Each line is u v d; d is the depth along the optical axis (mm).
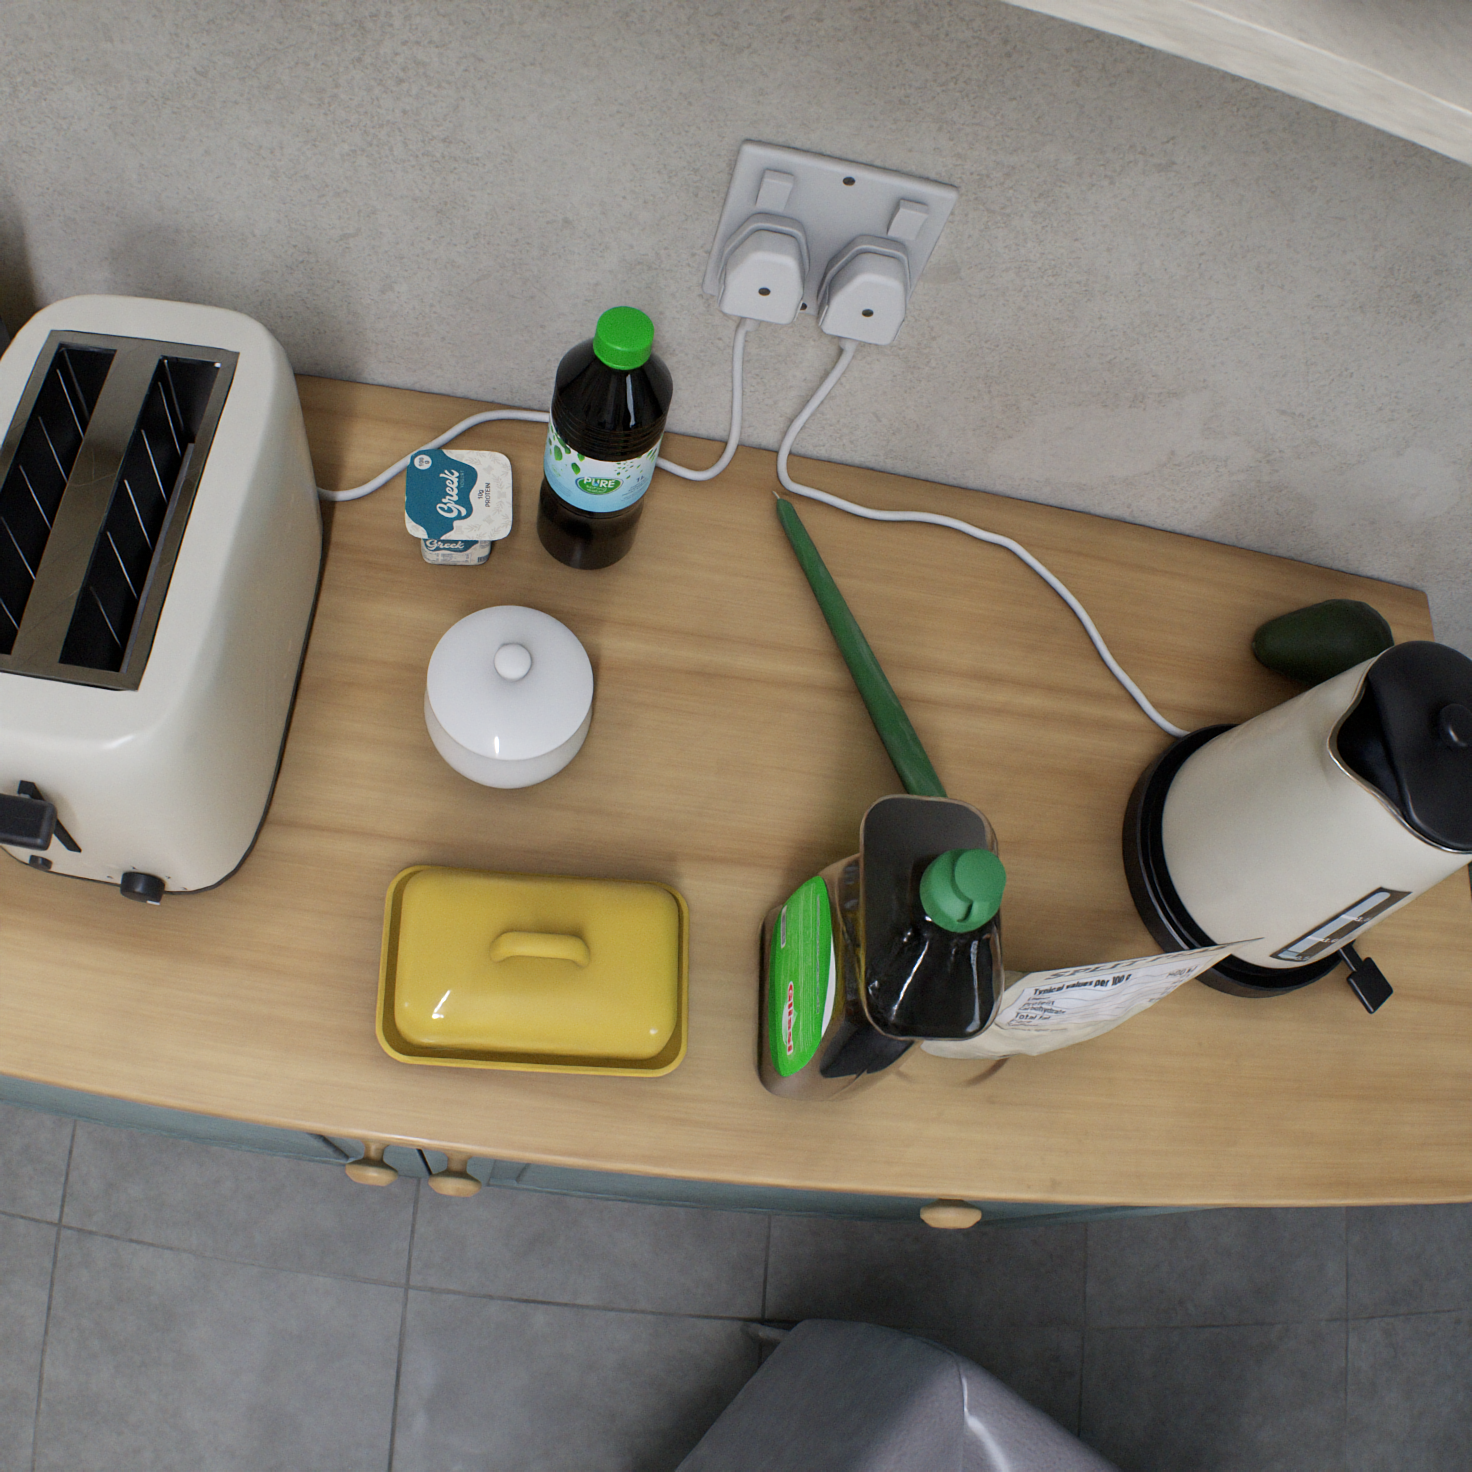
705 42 577
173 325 597
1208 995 786
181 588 547
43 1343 1289
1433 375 740
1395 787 768
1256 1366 1580
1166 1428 1525
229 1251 1386
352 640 757
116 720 518
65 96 602
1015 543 879
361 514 790
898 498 880
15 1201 1344
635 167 655
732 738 785
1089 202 651
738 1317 1485
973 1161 716
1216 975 770
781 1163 694
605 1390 1418
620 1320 1455
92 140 633
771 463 868
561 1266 1466
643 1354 1444
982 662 844
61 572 536
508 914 659
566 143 641
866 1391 893
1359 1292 1649
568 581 802
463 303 761
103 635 576
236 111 619
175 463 648
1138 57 560
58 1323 1302
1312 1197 748
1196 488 880
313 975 679
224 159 651
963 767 811
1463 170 589
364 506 793
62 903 660
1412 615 948
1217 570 918
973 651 845
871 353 782
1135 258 685
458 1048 670
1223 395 785
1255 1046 780
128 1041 642
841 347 779
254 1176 1427
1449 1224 1717
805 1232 1542
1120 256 685
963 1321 1535
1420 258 652
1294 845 677
